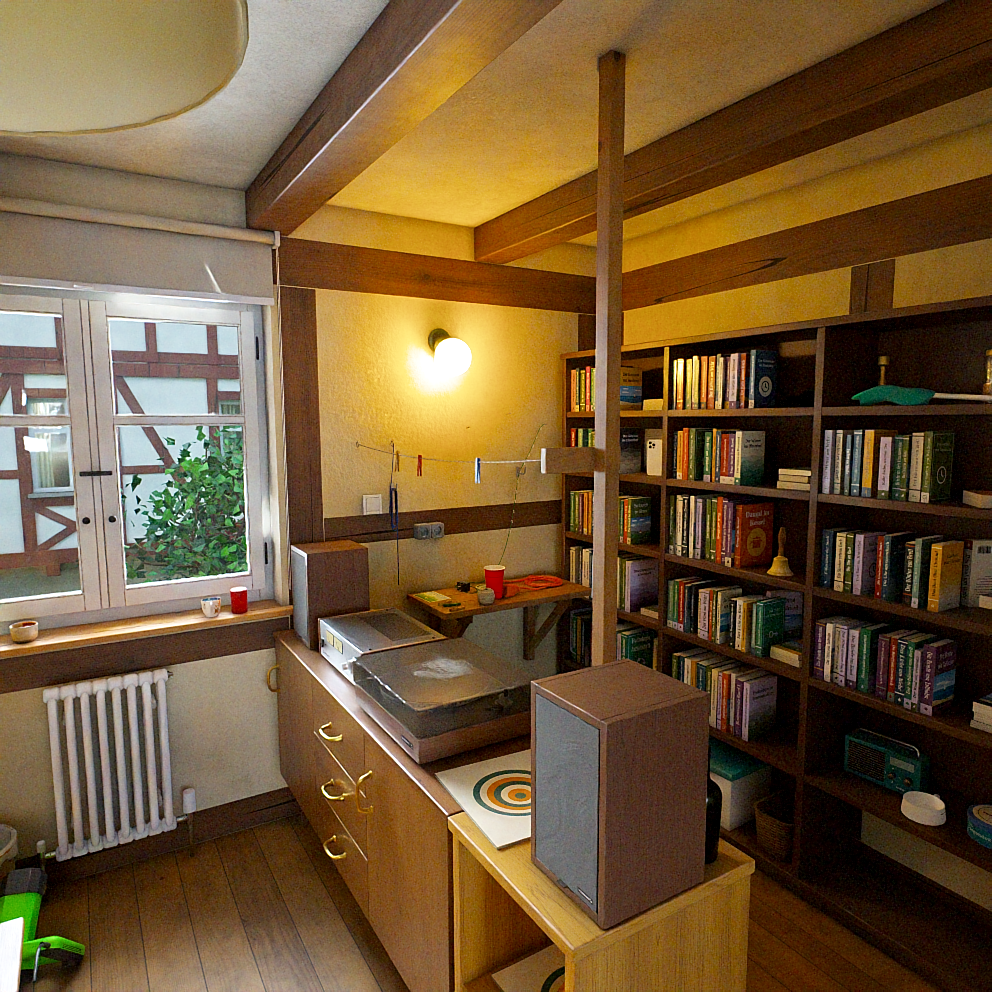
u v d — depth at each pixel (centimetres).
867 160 223.8
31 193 219.0
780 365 256.5
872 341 223.3
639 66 163.4
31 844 236.2
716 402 251.4
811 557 219.0
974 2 133.8
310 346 268.6
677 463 268.5
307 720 236.5
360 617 242.5
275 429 264.9
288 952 210.2
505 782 156.5
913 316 189.3
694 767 118.9
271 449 272.0
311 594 247.1
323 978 200.4
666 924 119.7
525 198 260.8
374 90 145.9
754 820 264.8
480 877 146.0
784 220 252.7
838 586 213.7
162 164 224.6
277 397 264.1
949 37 137.9
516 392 319.3
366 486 286.0
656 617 288.7
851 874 233.3
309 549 253.2
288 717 259.3
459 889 143.5
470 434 308.9
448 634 313.0
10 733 230.0
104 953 210.1
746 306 269.1
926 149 210.2
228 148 211.6
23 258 218.1
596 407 167.8
